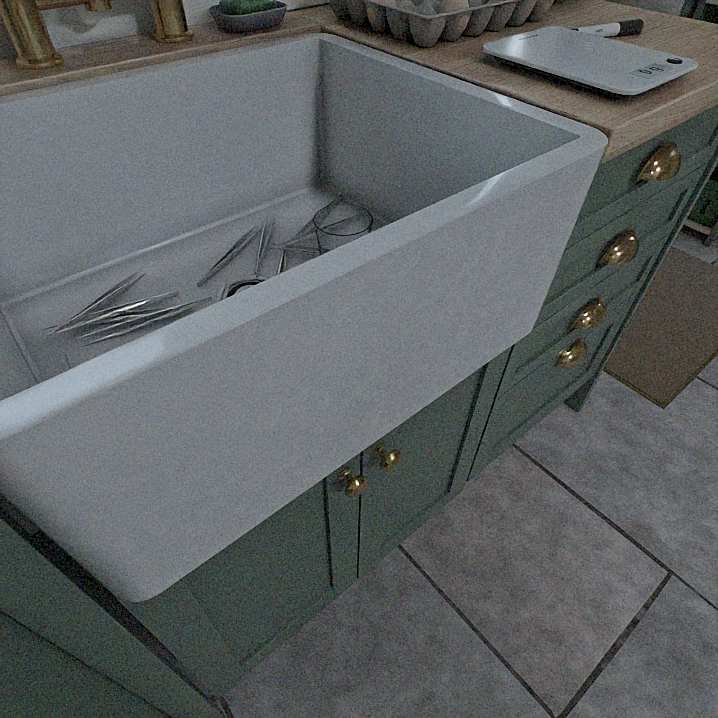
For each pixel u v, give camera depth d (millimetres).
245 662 818
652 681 960
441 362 544
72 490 300
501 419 967
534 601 1058
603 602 1058
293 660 979
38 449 267
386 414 530
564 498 1224
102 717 449
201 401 328
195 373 310
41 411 261
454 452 920
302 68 758
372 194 815
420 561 1115
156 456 331
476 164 627
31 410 262
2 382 346
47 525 318
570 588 1078
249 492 439
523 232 488
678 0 1673
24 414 260
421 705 930
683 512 1201
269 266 735
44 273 683
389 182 769
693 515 1196
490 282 506
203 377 316
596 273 831
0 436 250
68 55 642
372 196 817
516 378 878
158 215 742
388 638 1007
